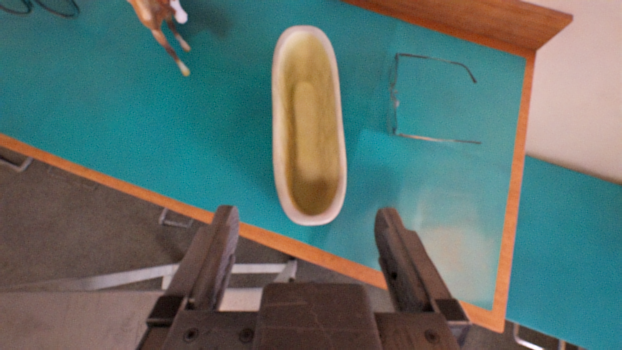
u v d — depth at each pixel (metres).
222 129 0.382
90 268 1.158
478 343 1.105
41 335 0.362
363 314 0.070
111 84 0.400
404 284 0.128
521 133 0.391
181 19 0.301
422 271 0.122
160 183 0.358
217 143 0.376
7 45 0.416
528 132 0.642
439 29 0.443
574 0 0.366
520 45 0.435
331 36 0.433
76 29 0.426
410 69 0.418
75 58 0.411
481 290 0.327
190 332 0.085
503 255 0.341
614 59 0.420
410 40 0.434
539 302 0.586
